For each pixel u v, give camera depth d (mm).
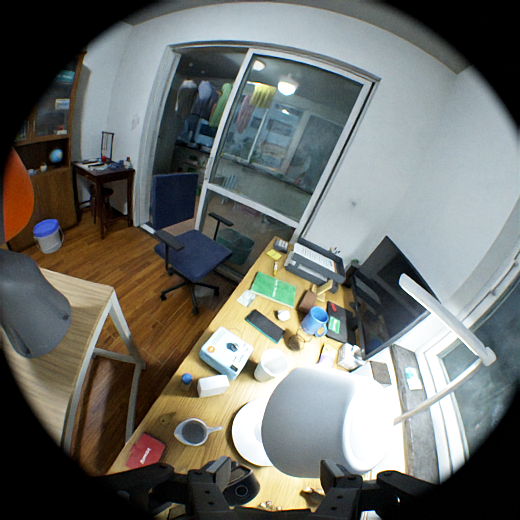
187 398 346
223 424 325
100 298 406
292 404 179
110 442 403
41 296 205
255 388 438
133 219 1851
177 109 2168
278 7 503
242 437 301
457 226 460
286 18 558
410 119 733
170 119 2744
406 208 904
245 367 484
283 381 227
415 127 745
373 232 1179
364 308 670
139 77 969
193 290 1407
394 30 390
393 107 737
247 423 335
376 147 910
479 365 160
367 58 609
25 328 150
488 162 305
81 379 237
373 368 440
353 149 967
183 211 1259
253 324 619
